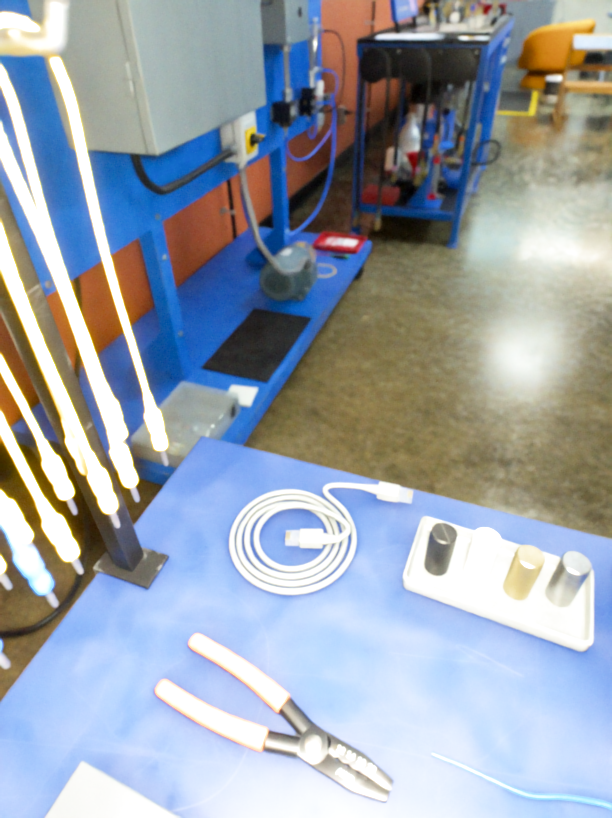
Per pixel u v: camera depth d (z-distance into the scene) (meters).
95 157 1.090
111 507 0.315
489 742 0.361
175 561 0.479
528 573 0.410
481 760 0.353
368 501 0.528
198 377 1.652
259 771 0.351
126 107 0.927
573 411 1.770
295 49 1.874
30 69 0.907
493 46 2.450
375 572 0.465
